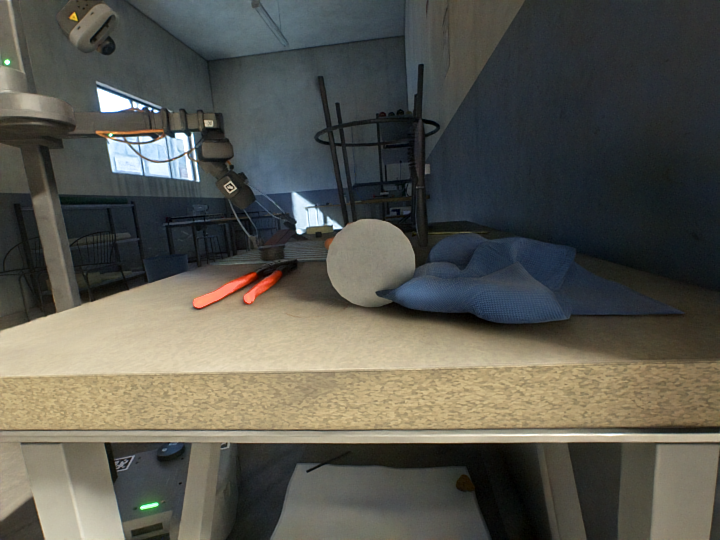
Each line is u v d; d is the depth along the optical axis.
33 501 1.085
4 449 1.356
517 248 0.327
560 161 0.617
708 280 0.330
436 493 0.783
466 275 0.309
